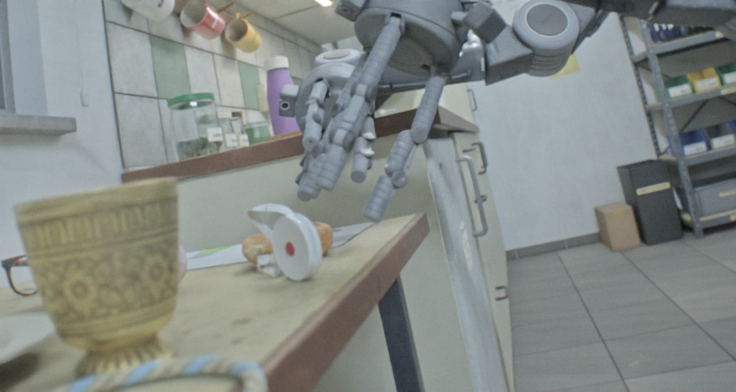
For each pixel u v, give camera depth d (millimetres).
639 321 1956
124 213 237
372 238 567
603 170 3457
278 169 962
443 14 467
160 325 247
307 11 2055
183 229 996
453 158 1313
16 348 257
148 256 243
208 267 585
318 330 279
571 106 3561
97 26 1080
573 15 787
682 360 1558
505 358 1385
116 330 230
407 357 627
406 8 462
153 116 1182
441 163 1026
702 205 2914
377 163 917
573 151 3522
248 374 199
